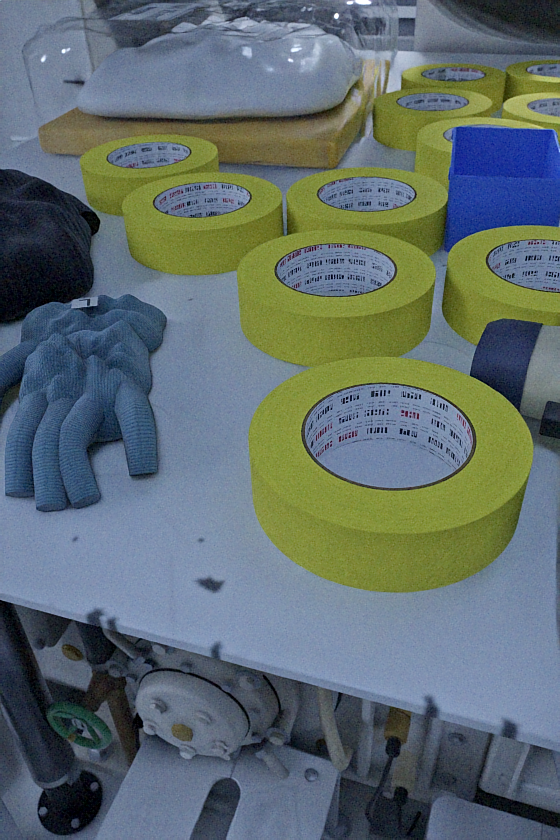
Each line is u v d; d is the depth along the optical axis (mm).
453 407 344
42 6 2518
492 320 436
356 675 271
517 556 316
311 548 302
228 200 613
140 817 808
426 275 455
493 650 278
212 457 376
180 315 499
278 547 322
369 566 293
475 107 772
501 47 1168
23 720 834
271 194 581
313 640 284
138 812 812
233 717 751
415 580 297
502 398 349
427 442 371
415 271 460
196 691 742
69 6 2489
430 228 546
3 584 312
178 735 770
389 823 1408
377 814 1422
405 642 282
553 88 856
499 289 437
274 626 290
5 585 312
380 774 892
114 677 881
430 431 366
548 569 309
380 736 846
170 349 464
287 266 490
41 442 347
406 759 838
